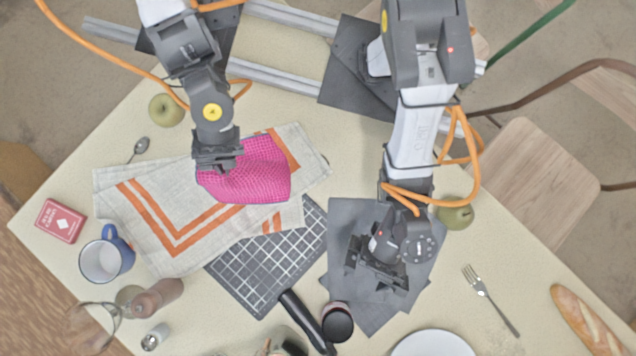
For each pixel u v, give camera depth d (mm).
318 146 946
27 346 1217
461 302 935
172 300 874
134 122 947
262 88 950
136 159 944
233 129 691
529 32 1080
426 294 936
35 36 1701
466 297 936
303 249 935
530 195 1228
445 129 917
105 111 1692
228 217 937
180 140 946
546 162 1231
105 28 928
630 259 1675
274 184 887
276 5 925
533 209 1227
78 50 1700
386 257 728
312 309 934
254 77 921
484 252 939
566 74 997
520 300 936
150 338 849
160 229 936
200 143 674
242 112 948
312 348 932
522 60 1701
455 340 917
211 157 659
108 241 859
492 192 1228
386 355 931
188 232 936
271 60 952
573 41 1704
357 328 933
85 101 1693
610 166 1687
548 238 1224
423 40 529
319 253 935
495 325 934
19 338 1217
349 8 1707
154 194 939
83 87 1695
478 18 1706
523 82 1698
